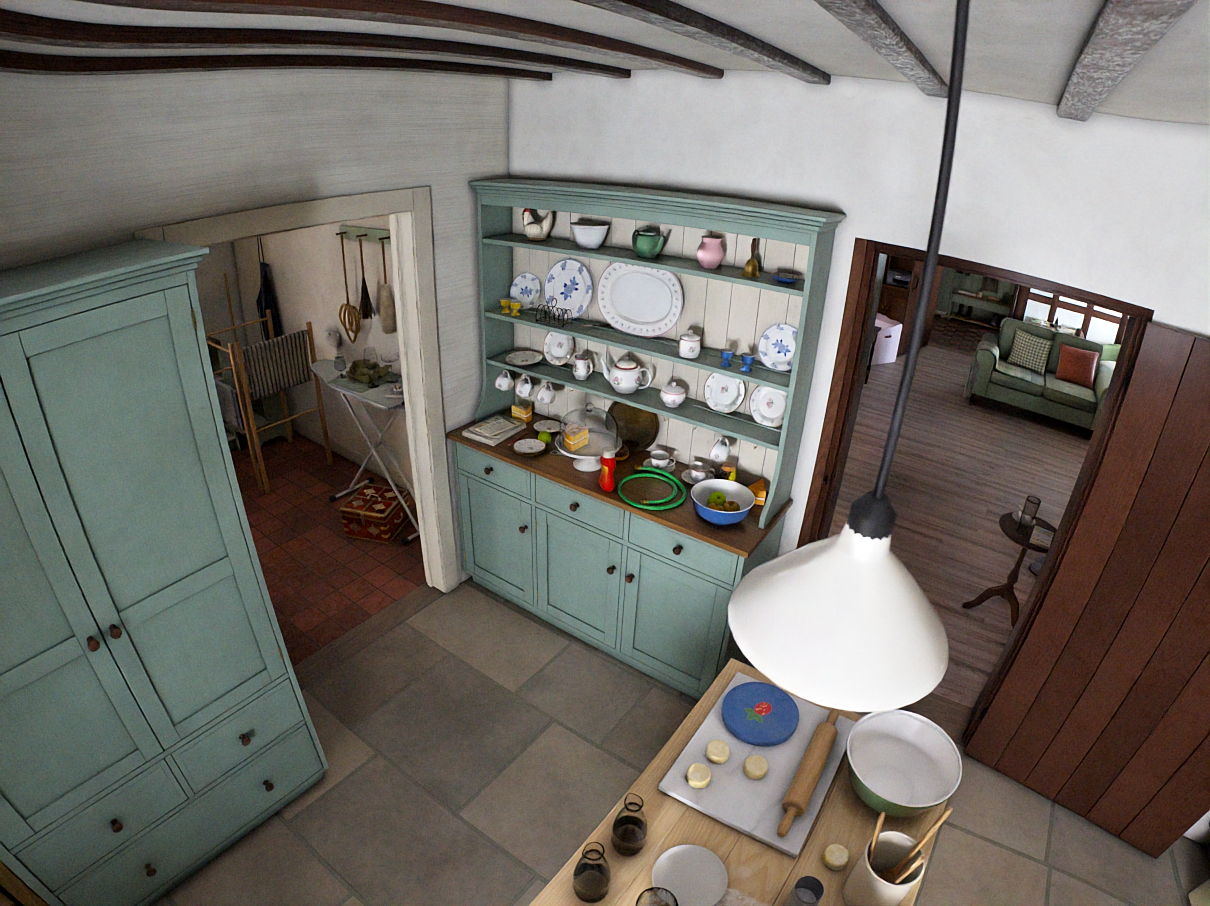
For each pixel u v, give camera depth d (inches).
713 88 84.50
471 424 123.08
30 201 52.78
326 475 174.87
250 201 74.89
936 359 295.08
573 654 118.87
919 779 55.61
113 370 50.92
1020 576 141.20
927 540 155.24
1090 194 61.22
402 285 104.78
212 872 73.50
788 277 85.84
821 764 55.97
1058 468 194.65
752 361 90.82
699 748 60.21
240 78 67.19
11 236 52.35
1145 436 64.37
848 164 78.14
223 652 69.45
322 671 110.89
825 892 46.74
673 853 50.38
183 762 66.95
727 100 84.10
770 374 90.95
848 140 76.81
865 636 25.57
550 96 100.44
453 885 77.24
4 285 44.34
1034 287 70.52
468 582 136.67
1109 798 77.63
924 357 296.45
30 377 44.26
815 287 81.49
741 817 53.13
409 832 84.02
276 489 166.97
